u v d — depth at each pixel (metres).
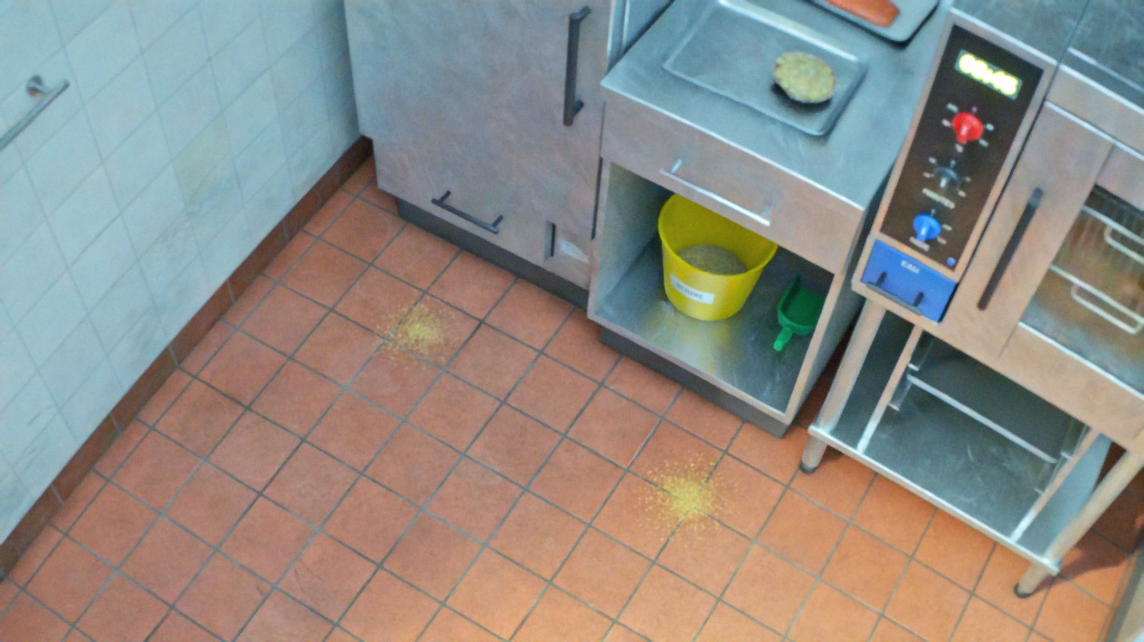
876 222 1.896
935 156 1.708
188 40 2.162
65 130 2.009
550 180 2.375
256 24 2.317
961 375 2.376
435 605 2.567
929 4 2.102
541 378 2.783
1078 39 1.465
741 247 2.641
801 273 2.697
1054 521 2.450
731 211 2.107
